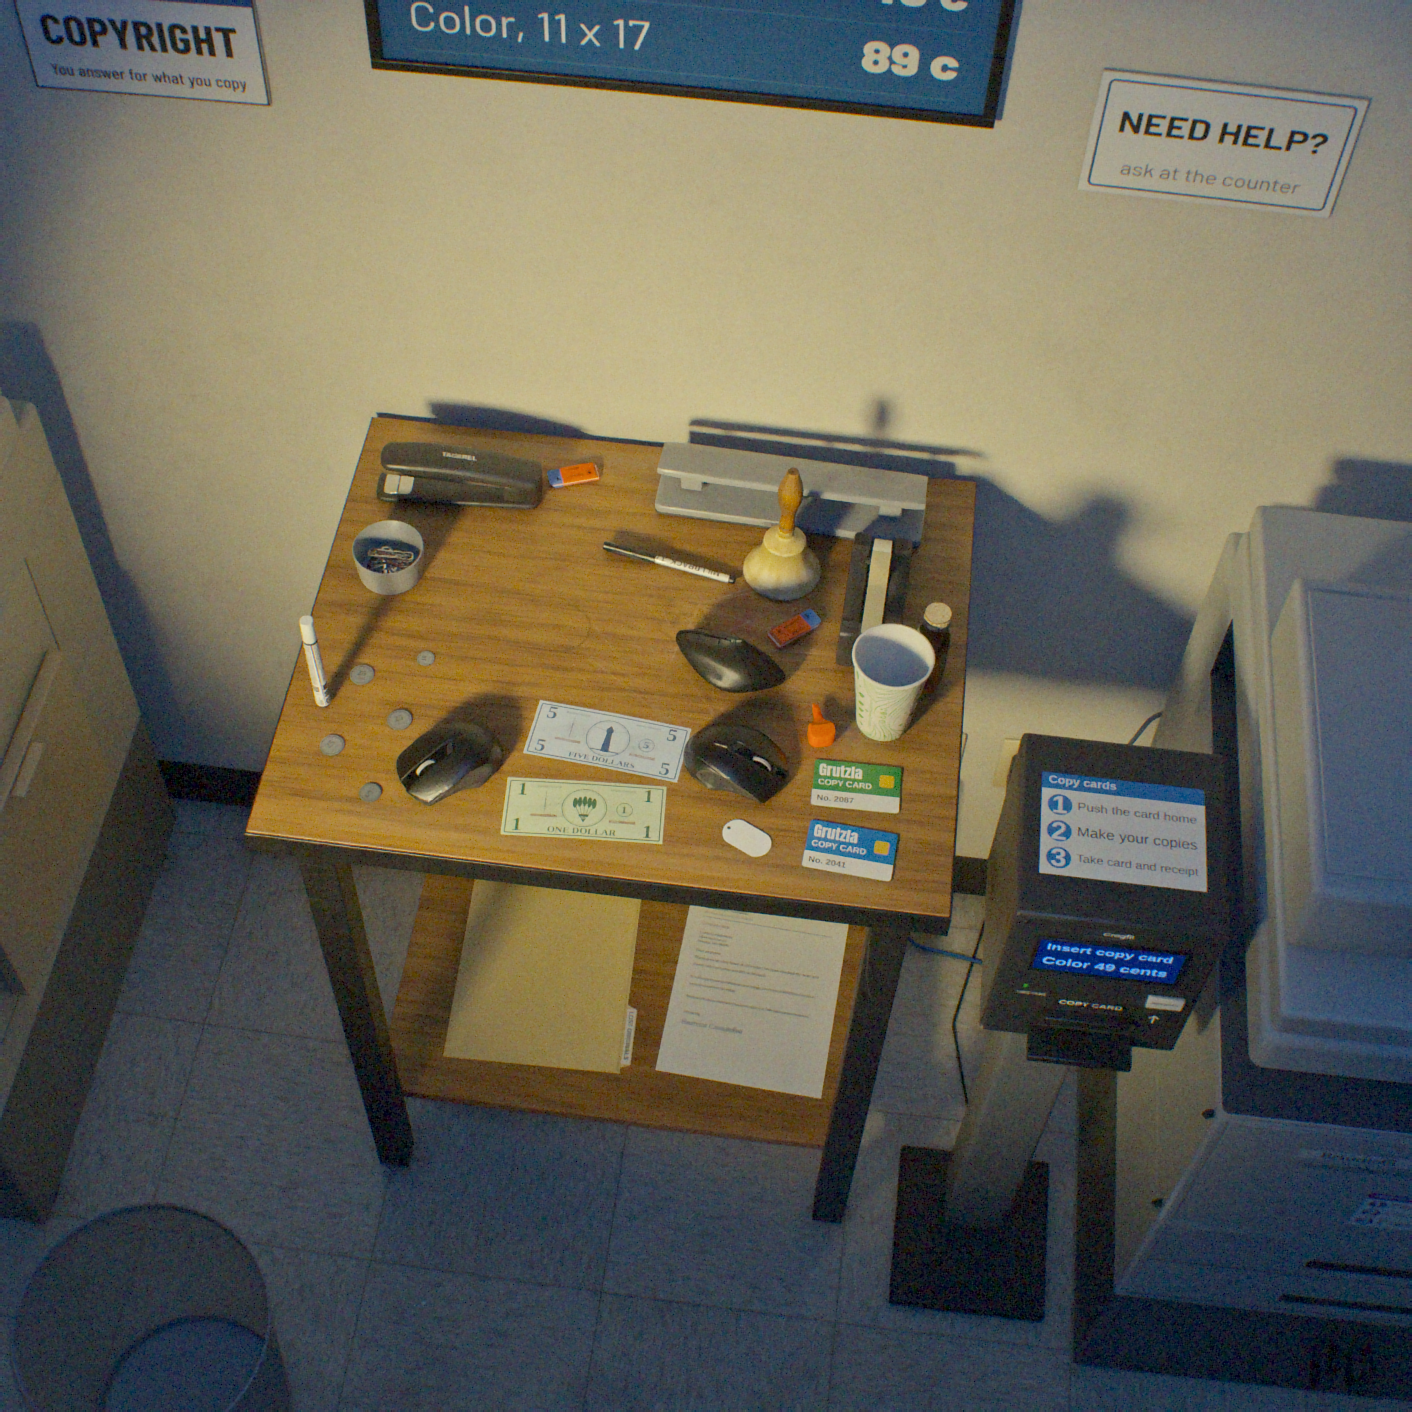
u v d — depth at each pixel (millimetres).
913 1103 2763
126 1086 2745
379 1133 2590
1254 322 2008
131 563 2570
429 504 2192
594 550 2159
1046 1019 1897
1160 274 1974
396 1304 2575
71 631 2423
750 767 1964
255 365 2242
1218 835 1822
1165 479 2208
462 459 2153
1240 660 2018
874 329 2083
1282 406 2096
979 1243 2624
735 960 2698
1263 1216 2044
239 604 2613
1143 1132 2224
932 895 1915
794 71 1822
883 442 2218
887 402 2167
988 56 1782
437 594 2118
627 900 2747
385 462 2148
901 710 1969
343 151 1976
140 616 2662
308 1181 2672
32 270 2161
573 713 2030
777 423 2215
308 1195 2660
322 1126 2720
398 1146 2617
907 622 2112
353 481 2210
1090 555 2327
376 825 1946
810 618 2101
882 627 1971
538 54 1841
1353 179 1849
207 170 2016
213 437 2350
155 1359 2518
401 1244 2624
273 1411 2343
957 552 2171
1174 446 2165
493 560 2147
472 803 1964
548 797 1969
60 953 2509
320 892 2082
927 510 2205
